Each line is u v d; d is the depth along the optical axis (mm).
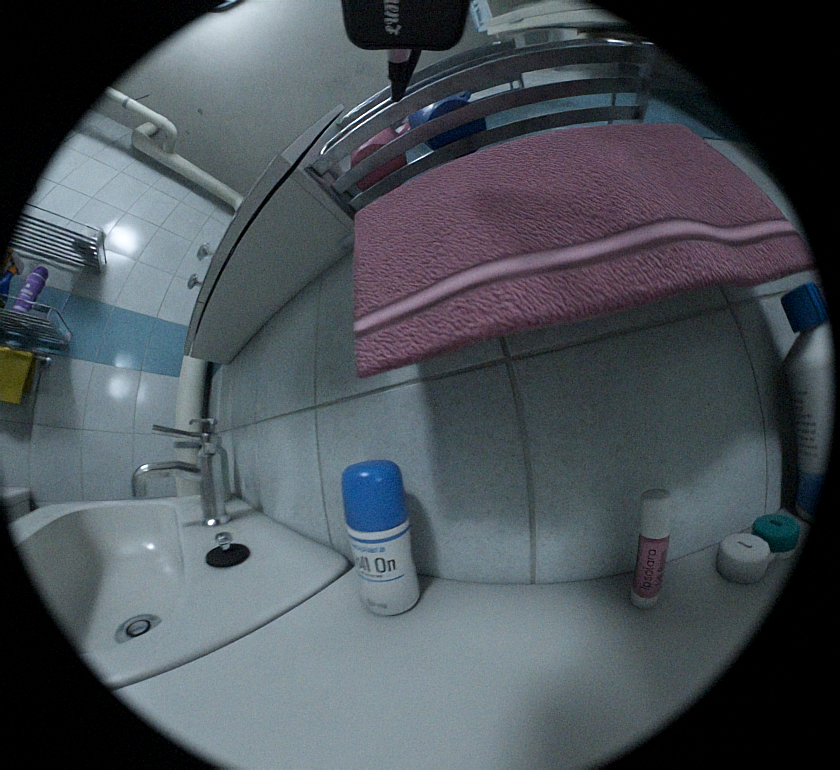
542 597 71
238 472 336
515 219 68
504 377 122
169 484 421
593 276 53
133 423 347
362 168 131
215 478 199
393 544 94
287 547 159
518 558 97
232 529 175
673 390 65
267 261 203
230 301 247
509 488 110
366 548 91
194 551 107
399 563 93
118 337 306
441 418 139
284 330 281
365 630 68
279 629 58
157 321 455
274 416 260
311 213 159
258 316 307
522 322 60
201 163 441
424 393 148
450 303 76
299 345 247
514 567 96
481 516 115
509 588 88
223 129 335
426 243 88
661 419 68
